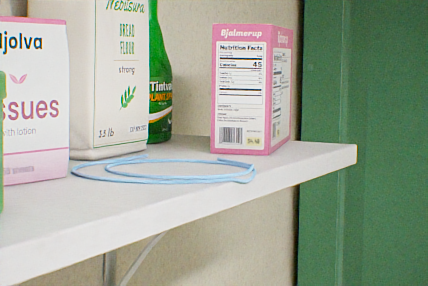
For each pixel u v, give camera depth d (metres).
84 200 0.635
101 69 0.860
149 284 1.182
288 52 1.068
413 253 1.552
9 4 0.890
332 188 1.600
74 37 0.850
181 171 0.800
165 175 0.749
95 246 0.560
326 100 1.592
